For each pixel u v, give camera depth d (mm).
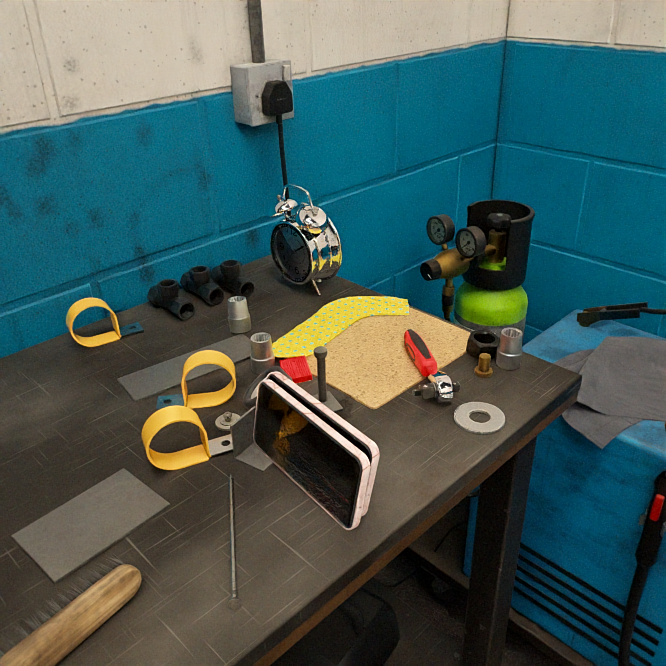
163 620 533
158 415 670
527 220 1177
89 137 906
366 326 932
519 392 790
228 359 778
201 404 782
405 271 1528
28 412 783
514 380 812
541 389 794
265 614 535
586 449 1068
